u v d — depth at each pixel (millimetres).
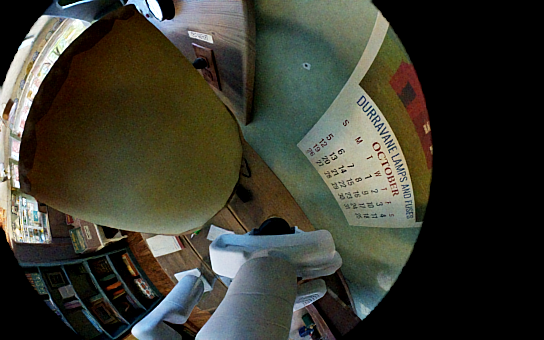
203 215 131
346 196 123
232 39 125
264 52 125
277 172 382
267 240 162
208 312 809
